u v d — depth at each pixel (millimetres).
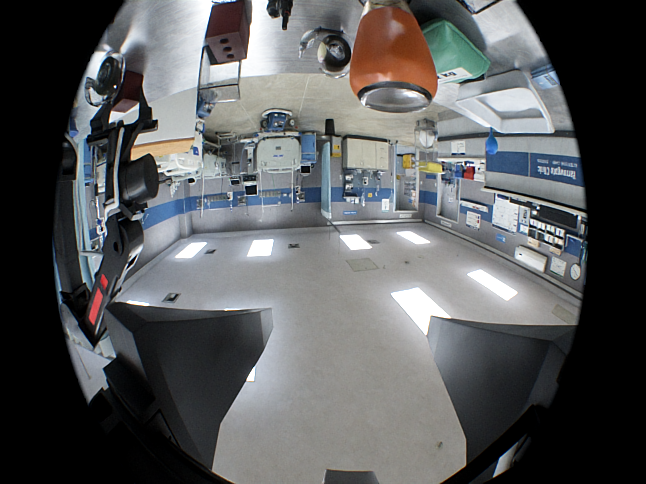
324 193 6327
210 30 172
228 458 942
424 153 7289
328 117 4291
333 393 1619
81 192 629
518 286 2680
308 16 230
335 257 4806
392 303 2958
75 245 176
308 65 392
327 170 5811
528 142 1284
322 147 6355
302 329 2491
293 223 6900
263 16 217
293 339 2313
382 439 1147
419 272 3888
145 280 3187
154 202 4100
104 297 196
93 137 163
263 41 283
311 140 5831
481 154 2155
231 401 66
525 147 1347
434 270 3917
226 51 218
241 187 6363
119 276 208
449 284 3295
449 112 2730
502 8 96
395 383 1643
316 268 4242
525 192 1443
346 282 3663
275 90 2678
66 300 144
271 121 3633
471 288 3031
